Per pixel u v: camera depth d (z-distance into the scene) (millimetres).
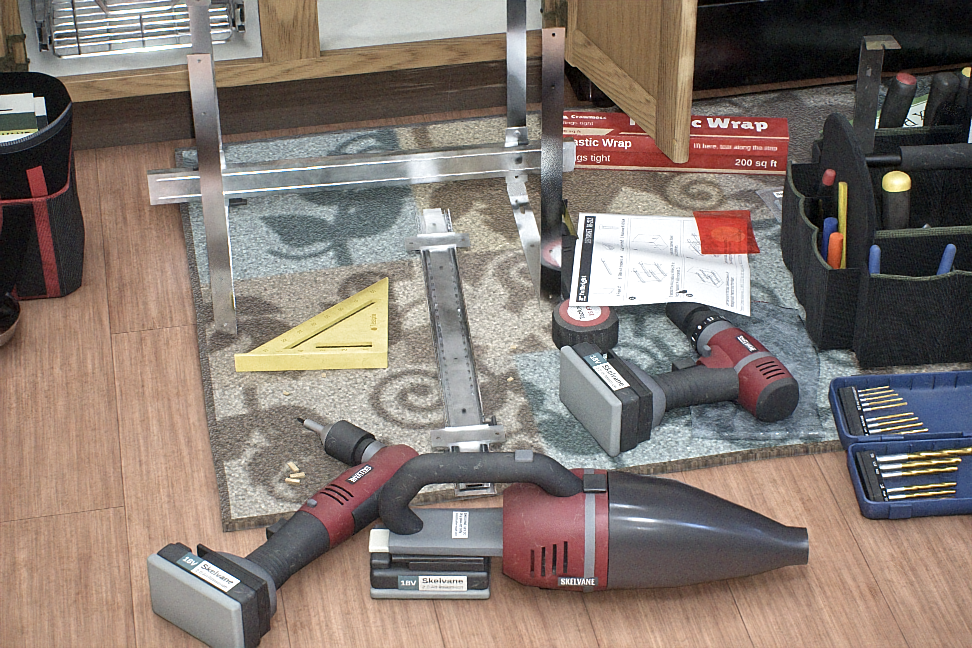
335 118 2942
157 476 2334
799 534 2155
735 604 2163
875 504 2248
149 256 2684
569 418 2397
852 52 2885
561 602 2167
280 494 2294
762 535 2138
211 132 2356
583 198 2770
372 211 2749
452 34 2852
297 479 2314
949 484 2281
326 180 2721
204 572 2097
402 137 2899
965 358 2456
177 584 2099
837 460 2347
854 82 3013
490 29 2863
